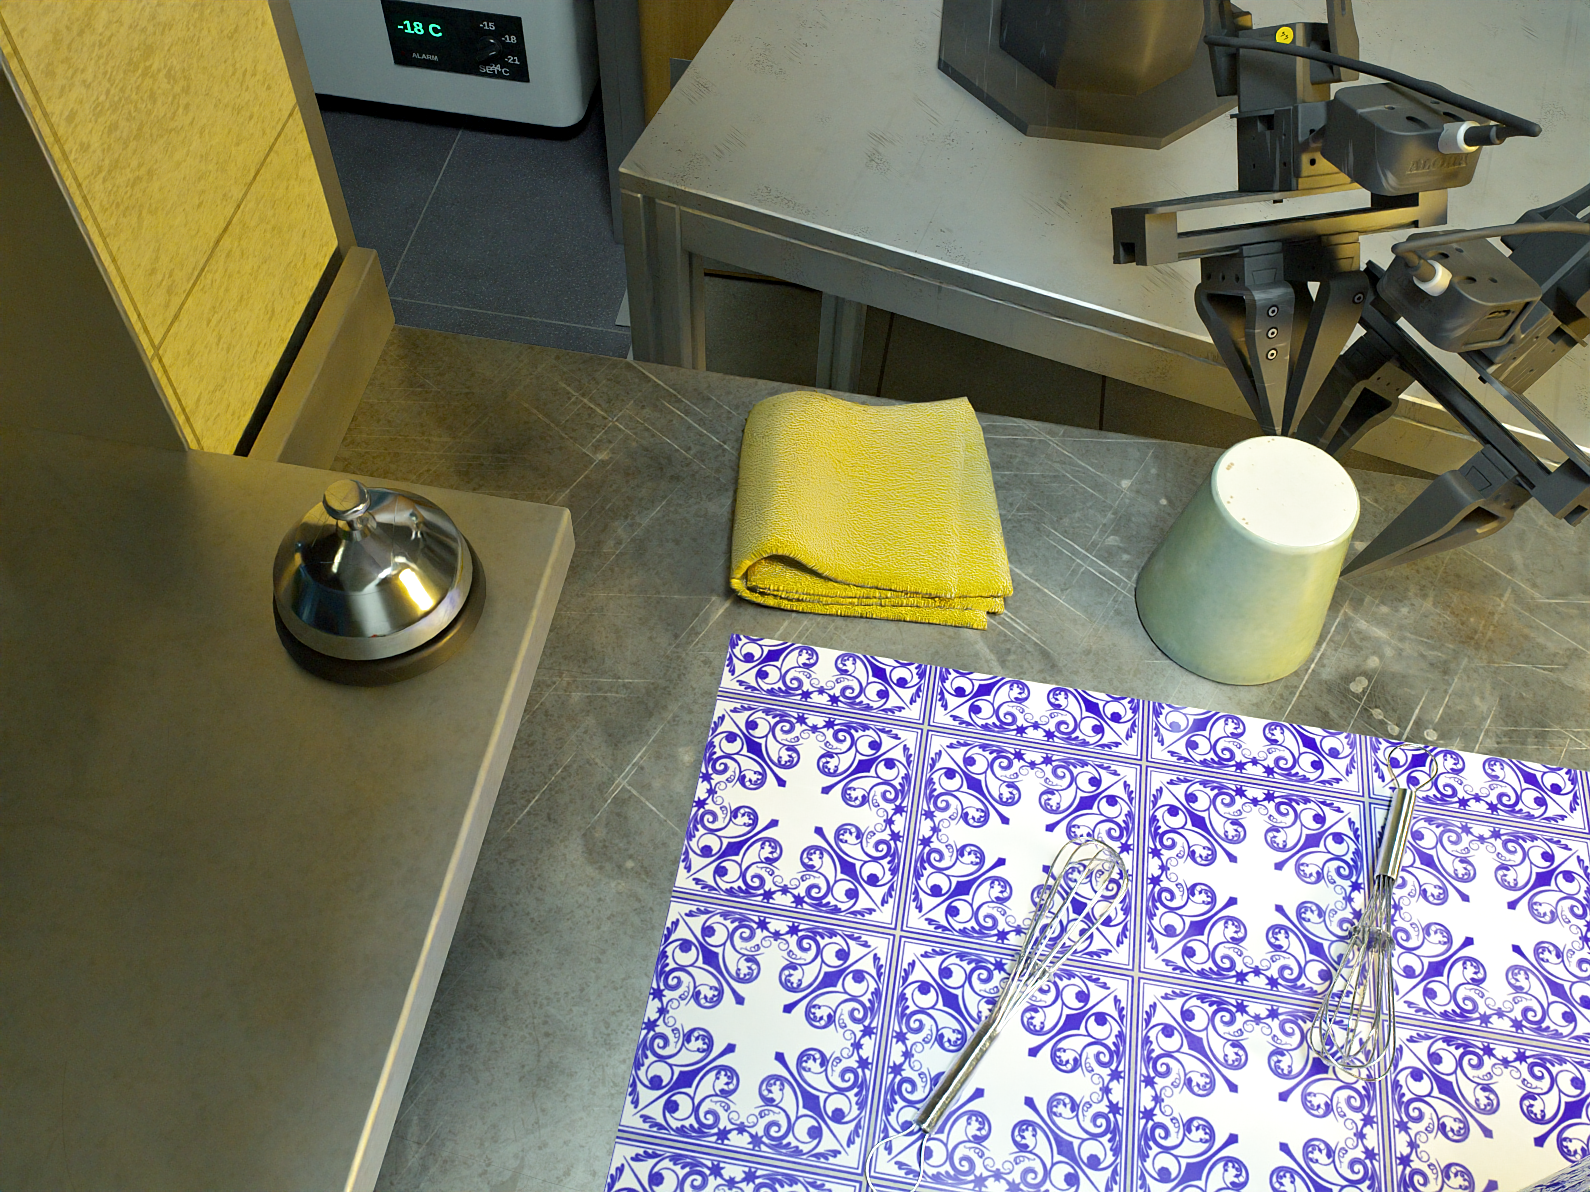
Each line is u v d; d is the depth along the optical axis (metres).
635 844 0.656
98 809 0.559
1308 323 0.665
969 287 0.867
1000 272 0.856
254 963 0.528
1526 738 0.704
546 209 2.140
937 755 0.686
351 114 2.242
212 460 0.655
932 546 0.727
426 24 2.032
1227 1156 0.589
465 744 0.580
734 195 0.885
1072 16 0.900
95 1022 0.514
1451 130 0.540
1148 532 0.766
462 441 0.783
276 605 0.597
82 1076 0.503
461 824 0.561
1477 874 0.662
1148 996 0.624
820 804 0.669
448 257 2.077
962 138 0.923
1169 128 0.922
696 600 0.731
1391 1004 0.609
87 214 0.558
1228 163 0.919
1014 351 2.016
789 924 0.637
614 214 2.061
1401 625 0.739
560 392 0.805
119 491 0.644
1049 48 0.925
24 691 0.586
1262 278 0.645
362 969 0.528
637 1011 0.614
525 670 0.612
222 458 0.656
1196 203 0.619
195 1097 0.501
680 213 0.909
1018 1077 0.603
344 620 0.568
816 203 0.884
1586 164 0.931
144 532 0.632
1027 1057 0.608
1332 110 0.572
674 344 1.005
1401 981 0.632
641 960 0.627
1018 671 0.715
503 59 2.059
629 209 0.919
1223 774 0.686
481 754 0.578
